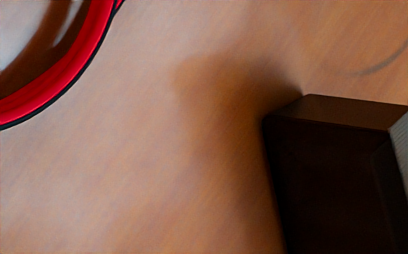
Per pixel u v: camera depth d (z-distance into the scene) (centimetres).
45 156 27.8
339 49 33.3
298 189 31.9
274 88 32.0
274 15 31.4
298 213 32.3
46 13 27.0
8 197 27.4
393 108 30.2
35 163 27.7
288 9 31.7
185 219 31.0
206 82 30.4
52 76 26.4
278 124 31.2
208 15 30.0
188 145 30.5
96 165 28.8
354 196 30.5
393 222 5.3
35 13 26.8
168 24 29.3
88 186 28.8
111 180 29.2
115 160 29.1
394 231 5.3
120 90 28.8
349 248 31.6
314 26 32.5
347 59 33.6
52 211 28.2
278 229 33.3
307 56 32.5
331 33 33.0
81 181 28.6
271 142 31.7
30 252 28.1
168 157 30.2
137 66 28.9
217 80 30.7
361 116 30.0
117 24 28.3
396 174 5.6
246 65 31.2
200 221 31.3
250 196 32.3
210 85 30.6
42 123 27.5
